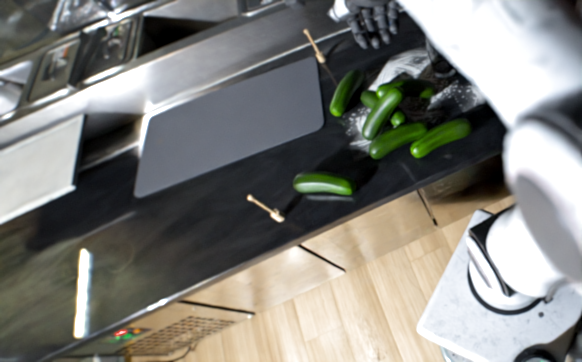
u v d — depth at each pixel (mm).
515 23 144
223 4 918
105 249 639
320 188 670
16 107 664
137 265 624
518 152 137
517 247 298
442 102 808
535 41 140
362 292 1455
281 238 656
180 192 703
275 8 800
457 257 673
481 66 171
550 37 139
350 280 1477
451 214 1376
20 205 601
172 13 861
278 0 811
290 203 691
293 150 751
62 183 626
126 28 787
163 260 630
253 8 802
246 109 805
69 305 582
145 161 737
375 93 762
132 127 793
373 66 868
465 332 611
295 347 1342
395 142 713
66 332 559
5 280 602
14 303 580
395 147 724
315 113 794
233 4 934
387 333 1381
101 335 573
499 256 358
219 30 768
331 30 920
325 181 664
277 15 802
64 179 630
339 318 1403
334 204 691
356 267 1365
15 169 644
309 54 897
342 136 767
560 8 146
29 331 557
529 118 133
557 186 117
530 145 126
